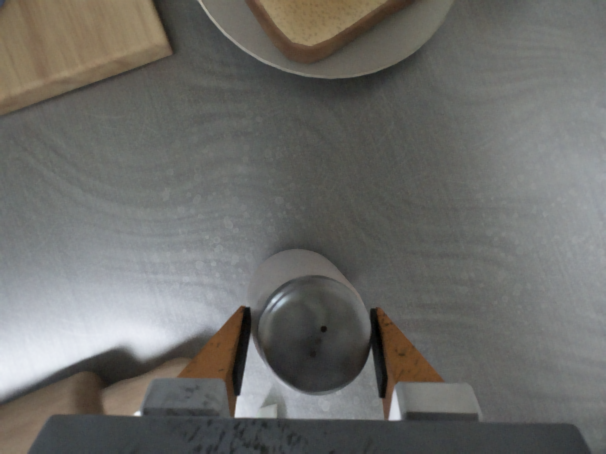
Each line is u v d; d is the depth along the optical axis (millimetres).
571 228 265
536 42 269
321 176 255
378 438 99
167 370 216
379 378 141
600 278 264
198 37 254
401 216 257
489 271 259
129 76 249
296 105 256
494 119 264
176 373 215
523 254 262
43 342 239
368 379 251
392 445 97
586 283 264
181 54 252
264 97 255
